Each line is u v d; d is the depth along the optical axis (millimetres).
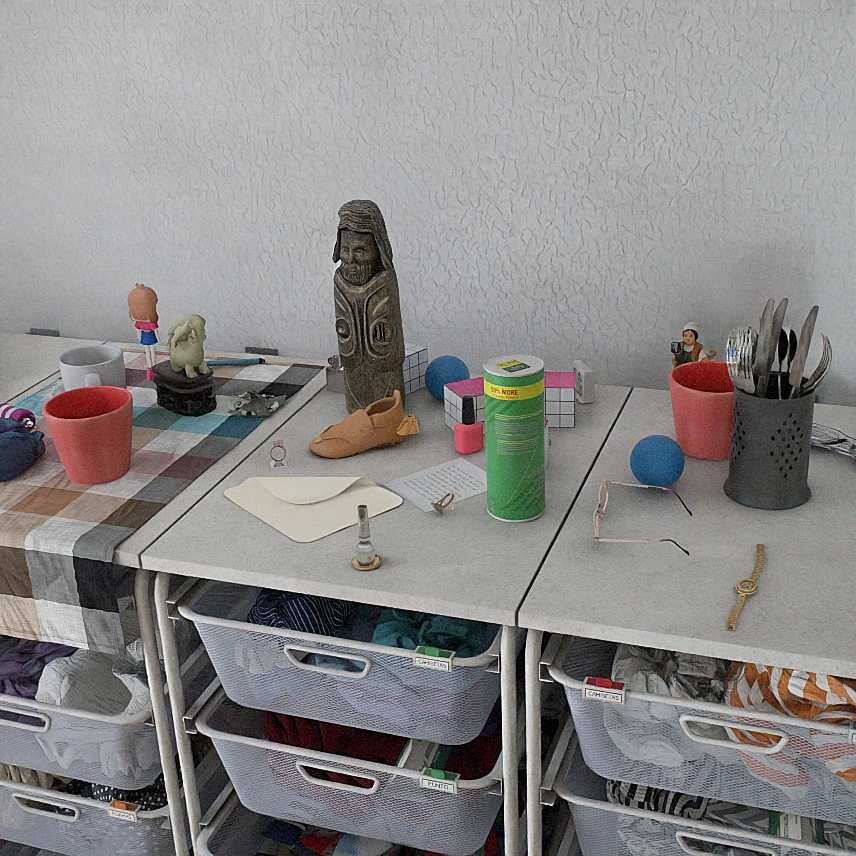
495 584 1272
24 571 1419
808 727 1157
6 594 1443
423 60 1780
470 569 1302
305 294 1999
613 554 1317
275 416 1700
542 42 1713
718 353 1806
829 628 1173
